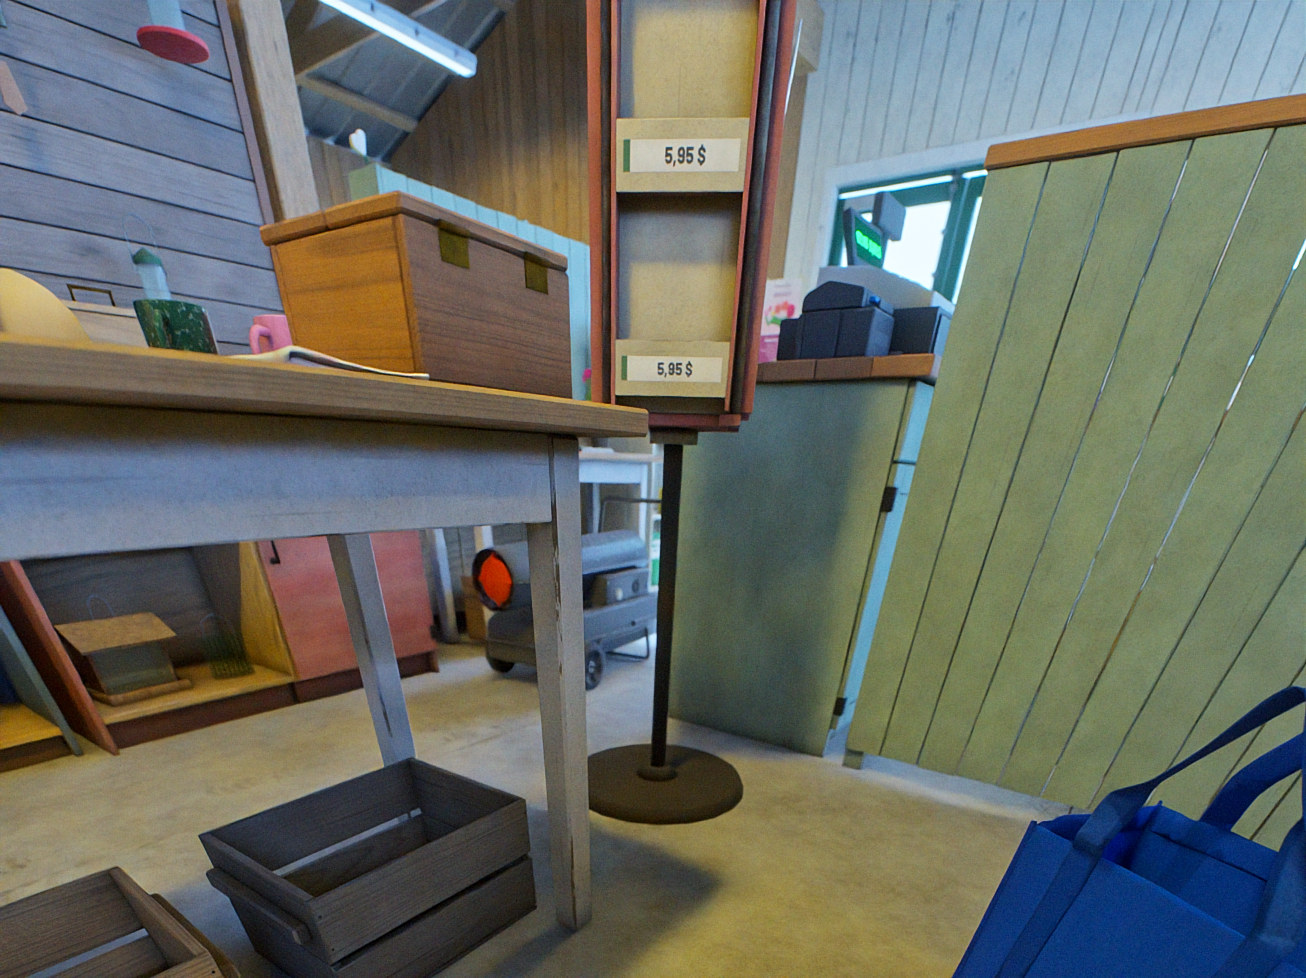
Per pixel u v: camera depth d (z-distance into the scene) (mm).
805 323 1368
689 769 1693
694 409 1089
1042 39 2875
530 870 1140
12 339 320
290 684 2355
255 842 998
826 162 3551
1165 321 1038
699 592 1838
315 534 532
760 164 881
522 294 616
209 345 731
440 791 1168
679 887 1281
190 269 1782
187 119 1647
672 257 968
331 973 883
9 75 1329
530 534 758
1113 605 1275
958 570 1404
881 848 1437
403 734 1211
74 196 1550
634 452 3182
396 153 4985
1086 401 1146
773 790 1679
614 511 3418
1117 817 616
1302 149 873
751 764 1822
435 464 590
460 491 622
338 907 828
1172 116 922
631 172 886
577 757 946
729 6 803
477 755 1824
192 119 1654
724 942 1137
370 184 2147
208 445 449
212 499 465
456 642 2945
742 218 904
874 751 1738
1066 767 1477
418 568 2250
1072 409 1162
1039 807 1643
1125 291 1047
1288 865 499
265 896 879
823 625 1676
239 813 1496
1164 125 931
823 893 1277
